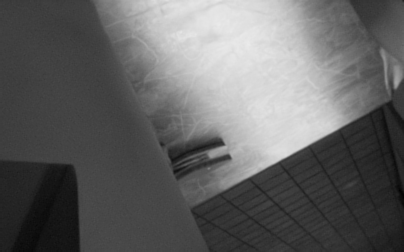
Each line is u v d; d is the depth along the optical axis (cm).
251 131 53.5
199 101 45.7
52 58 20.4
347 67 50.8
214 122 49.4
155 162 20.8
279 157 60.9
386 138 409.9
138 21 35.5
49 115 19.4
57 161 18.8
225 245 461.0
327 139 368.5
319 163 397.2
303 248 566.4
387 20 22.3
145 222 19.0
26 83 19.7
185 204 21.3
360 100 57.5
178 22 37.0
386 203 554.5
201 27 38.4
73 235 7.4
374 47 49.9
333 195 467.4
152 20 35.9
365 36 47.7
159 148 21.9
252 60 44.0
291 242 531.3
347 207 511.8
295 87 50.0
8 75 19.7
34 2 21.2
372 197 518.0
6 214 6.2
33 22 20.8
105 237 18.2
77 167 18.9
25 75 19.8
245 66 44.3
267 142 56.8
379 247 712.5
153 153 21.1
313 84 50.9
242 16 39.1
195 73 42.4
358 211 537.0
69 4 22.2
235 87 46.2
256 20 40.1
